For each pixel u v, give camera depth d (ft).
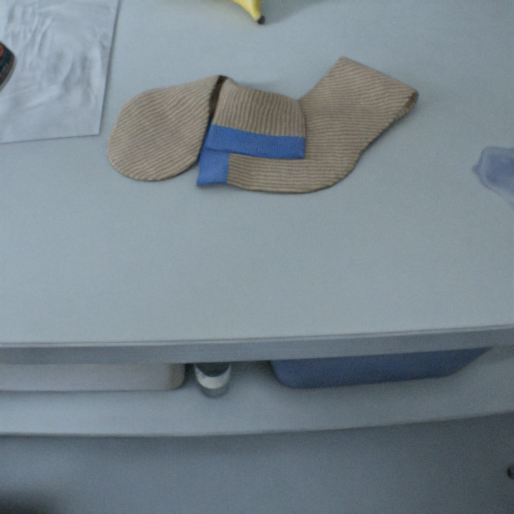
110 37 2.173
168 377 3.448
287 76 2.042
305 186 1.712
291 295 1.509
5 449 4.085
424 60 2.138
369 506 3.919
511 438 4.203
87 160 1.780
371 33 2.232
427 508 3.902
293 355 1.503
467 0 2.454
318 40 2.186
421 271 1.560
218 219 1.650
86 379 3.439
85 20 2.252
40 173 1.747
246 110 1.803
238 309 1.482
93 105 1.927
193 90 1.882
